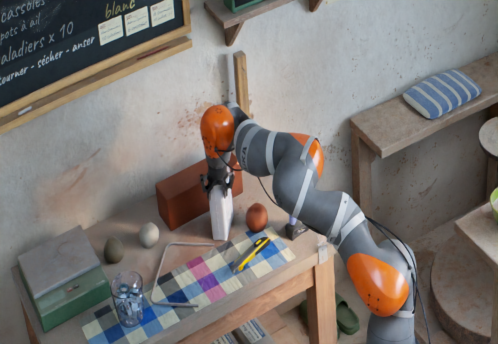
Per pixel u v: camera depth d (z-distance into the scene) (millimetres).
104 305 3525
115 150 3809
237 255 3756
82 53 3528
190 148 4062
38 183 3612
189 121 4006
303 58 4286
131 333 3431
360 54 4497
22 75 3381
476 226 4050
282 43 4178
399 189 5010
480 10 4899
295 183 3244
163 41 3749
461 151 5210
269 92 4233
